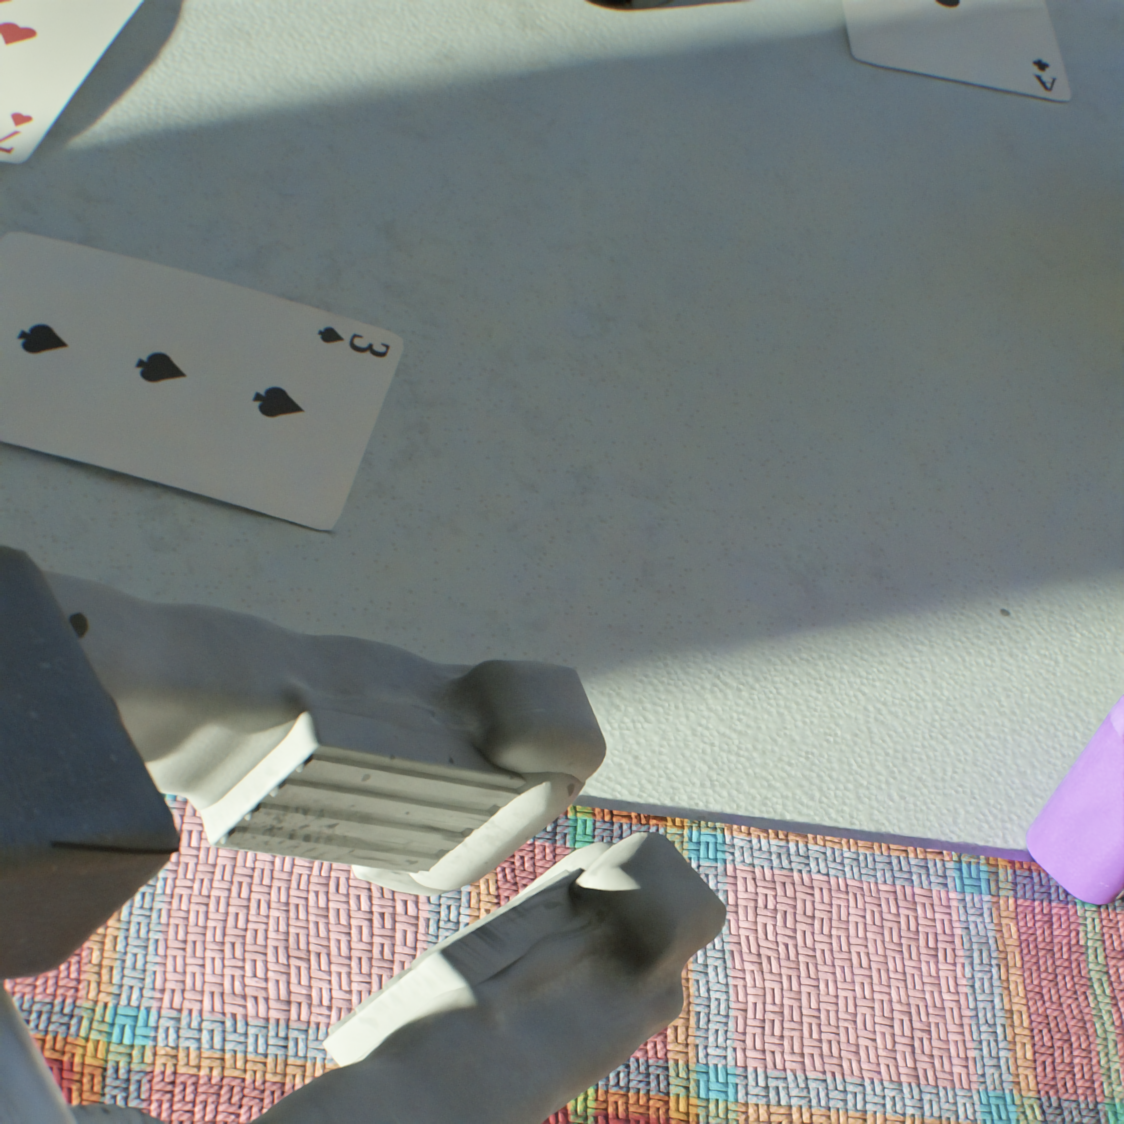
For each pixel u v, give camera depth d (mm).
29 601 171
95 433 441
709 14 581
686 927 254
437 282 494
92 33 507
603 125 541
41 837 158
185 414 450
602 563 462
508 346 489
